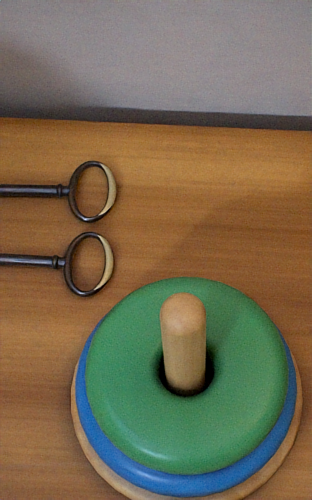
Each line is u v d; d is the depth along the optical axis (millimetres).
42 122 608
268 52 565
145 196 590
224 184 592
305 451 537
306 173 593
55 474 535
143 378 494
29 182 594
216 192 590
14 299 569
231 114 625
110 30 556
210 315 505
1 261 571
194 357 458
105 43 567
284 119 627
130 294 513
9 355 558
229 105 616
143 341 501
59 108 631
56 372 554
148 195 590
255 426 486
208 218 584
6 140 604
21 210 588
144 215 586
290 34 549
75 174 588
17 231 584
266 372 494
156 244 579
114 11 541
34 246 580
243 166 596
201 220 584
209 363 520
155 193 590
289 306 565
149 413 488
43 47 574
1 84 610
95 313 566
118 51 573
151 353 499
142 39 561
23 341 561
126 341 501
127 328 503
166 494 506
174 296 431
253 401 490
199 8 534
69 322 564
